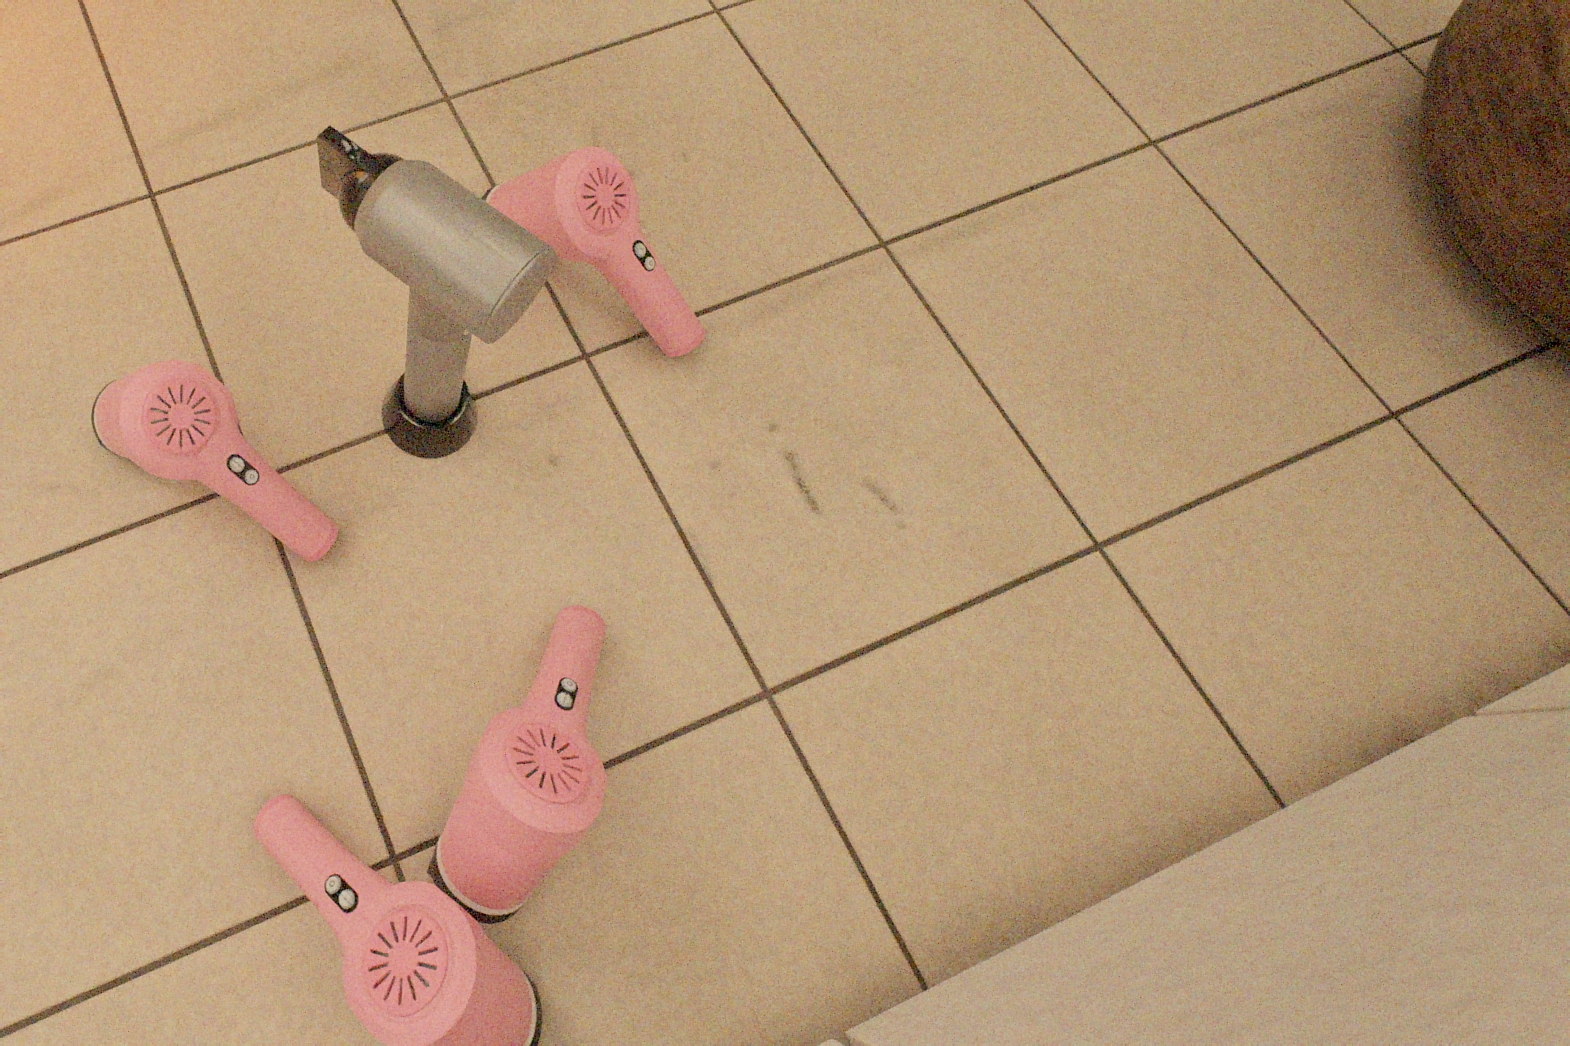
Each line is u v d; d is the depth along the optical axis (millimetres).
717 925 621
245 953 618
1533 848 395
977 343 786
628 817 647
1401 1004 336
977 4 931
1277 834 511
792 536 723
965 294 804
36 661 692
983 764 659
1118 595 703
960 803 649
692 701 677
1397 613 696
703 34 919
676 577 712
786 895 628
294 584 714
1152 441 751
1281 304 798
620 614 701
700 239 828
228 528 729
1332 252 817
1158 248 820
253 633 698
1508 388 766
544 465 747
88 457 753
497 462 749
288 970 614
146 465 630
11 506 738
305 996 608
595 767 556
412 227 506
